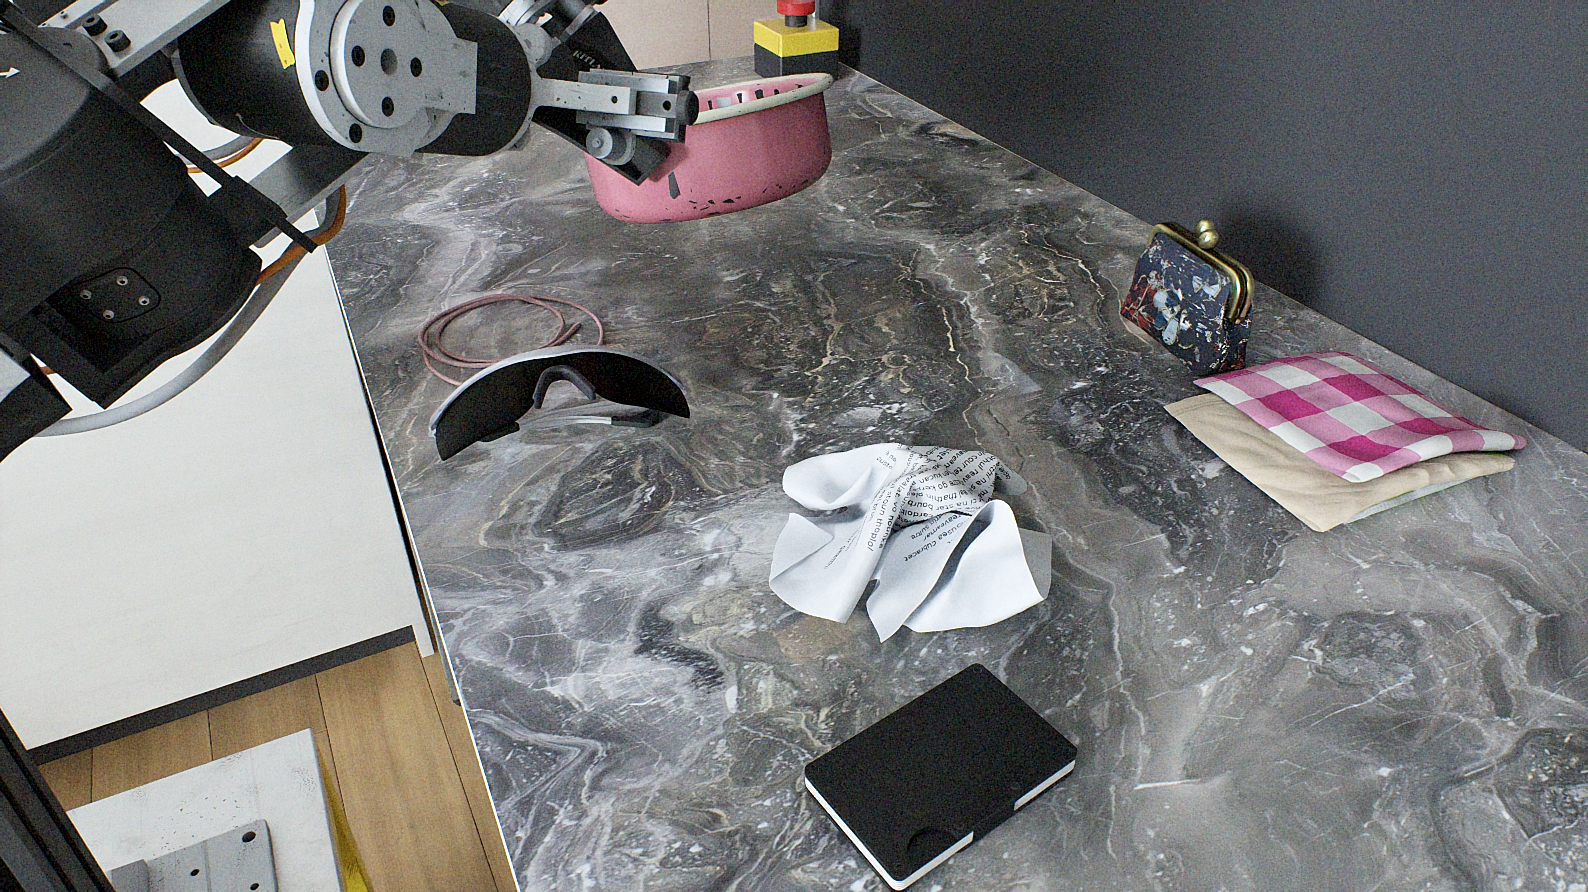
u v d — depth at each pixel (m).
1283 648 0.448
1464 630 0.457
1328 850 0.368
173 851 0.744
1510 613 0.465
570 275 0.741
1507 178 0.566
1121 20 0.788
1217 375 0.631
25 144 0.268
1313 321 0.687
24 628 1.214
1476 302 0.599
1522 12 0.539
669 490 0.537
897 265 0.755
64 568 1.200
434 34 0.348
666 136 0.428
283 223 0.338
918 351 0.654
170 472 1.201
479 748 0.404
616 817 0.379
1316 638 0.453
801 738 0.408
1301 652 0.446
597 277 0.738
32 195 0.273
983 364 0.641
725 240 0.790
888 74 1.101
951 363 0.642
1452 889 0.356
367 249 0.775
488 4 0.523
